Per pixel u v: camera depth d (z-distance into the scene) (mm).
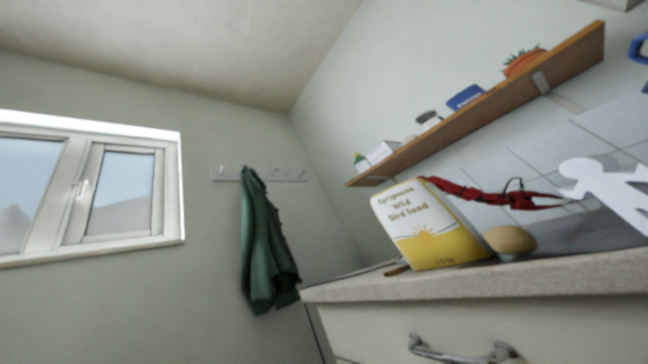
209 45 1215
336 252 1130
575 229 321
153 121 1149
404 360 350
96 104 1051
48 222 739
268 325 760
